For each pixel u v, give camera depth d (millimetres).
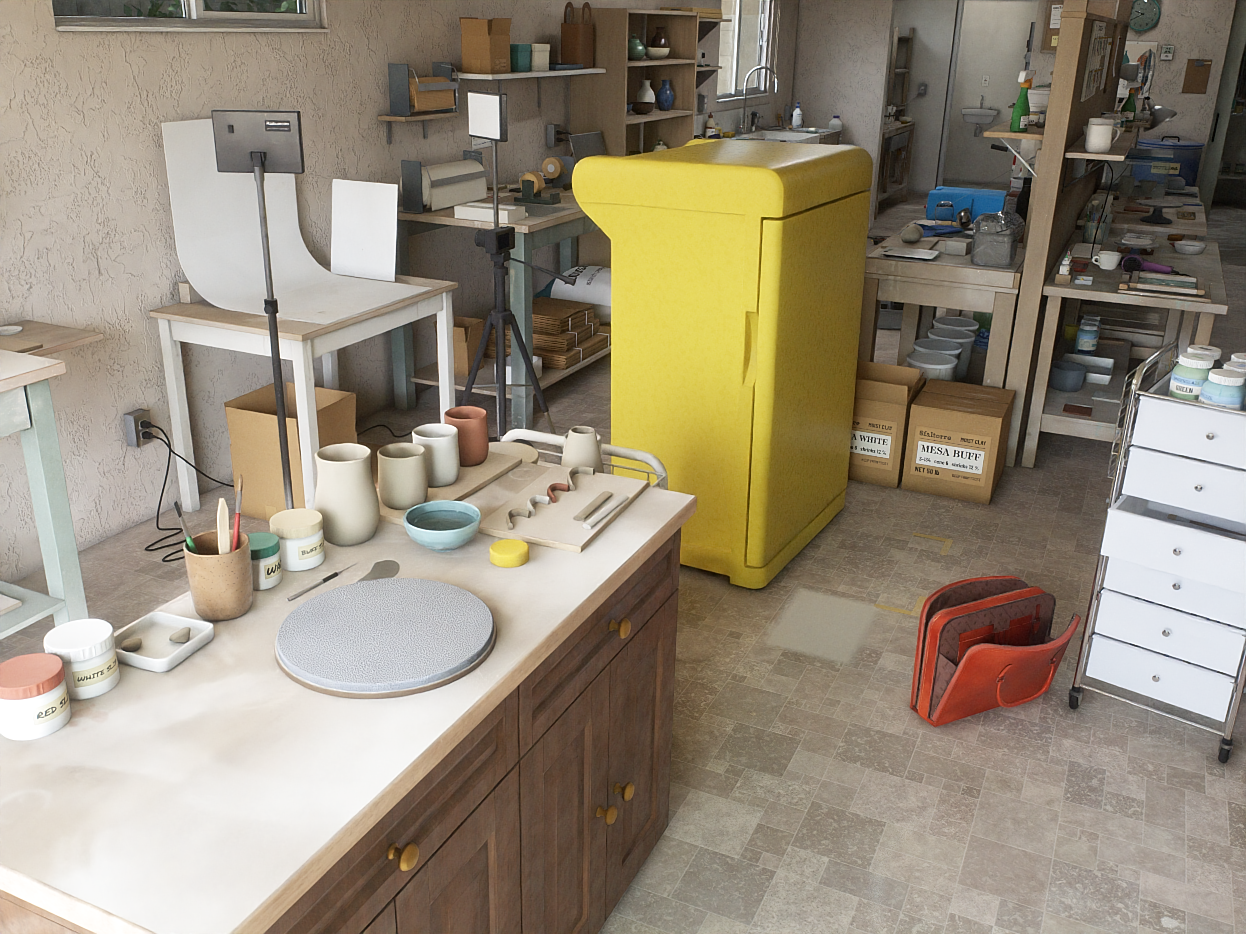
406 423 5003
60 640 1442
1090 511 4245
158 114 3736
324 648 1541
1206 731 2917
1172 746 2853
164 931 1088
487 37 5045
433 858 1481
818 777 2704
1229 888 2381
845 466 4121
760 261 3237
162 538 3841
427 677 1483
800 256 3340
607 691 1947
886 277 4640
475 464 2205
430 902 1495
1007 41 12776
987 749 2823
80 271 3565
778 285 3235
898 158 12454
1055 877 2401
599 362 5966
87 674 1439
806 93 9872
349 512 1858
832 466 3984
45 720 1368
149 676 1505
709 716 2932
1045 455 4797
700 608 3474
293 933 1233
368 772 1324
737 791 2647
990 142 13190
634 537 1945
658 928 2241
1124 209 5928
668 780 2352
